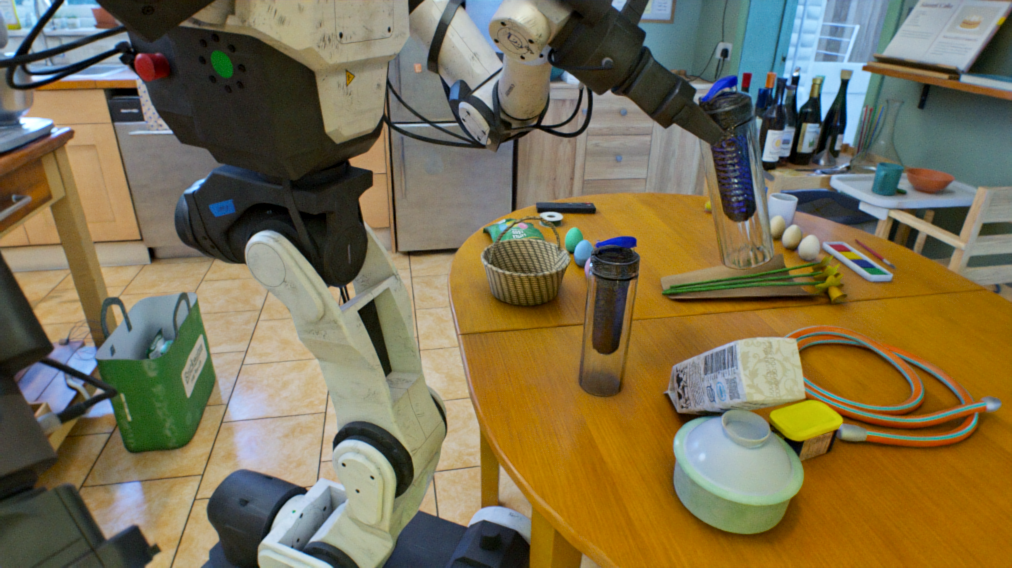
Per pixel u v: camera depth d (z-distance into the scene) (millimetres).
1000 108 1782
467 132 937
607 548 636
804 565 621
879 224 1709
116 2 497
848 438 793
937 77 1734
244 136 699
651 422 828
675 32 3520
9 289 325
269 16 592
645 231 1493
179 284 2741
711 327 1070
